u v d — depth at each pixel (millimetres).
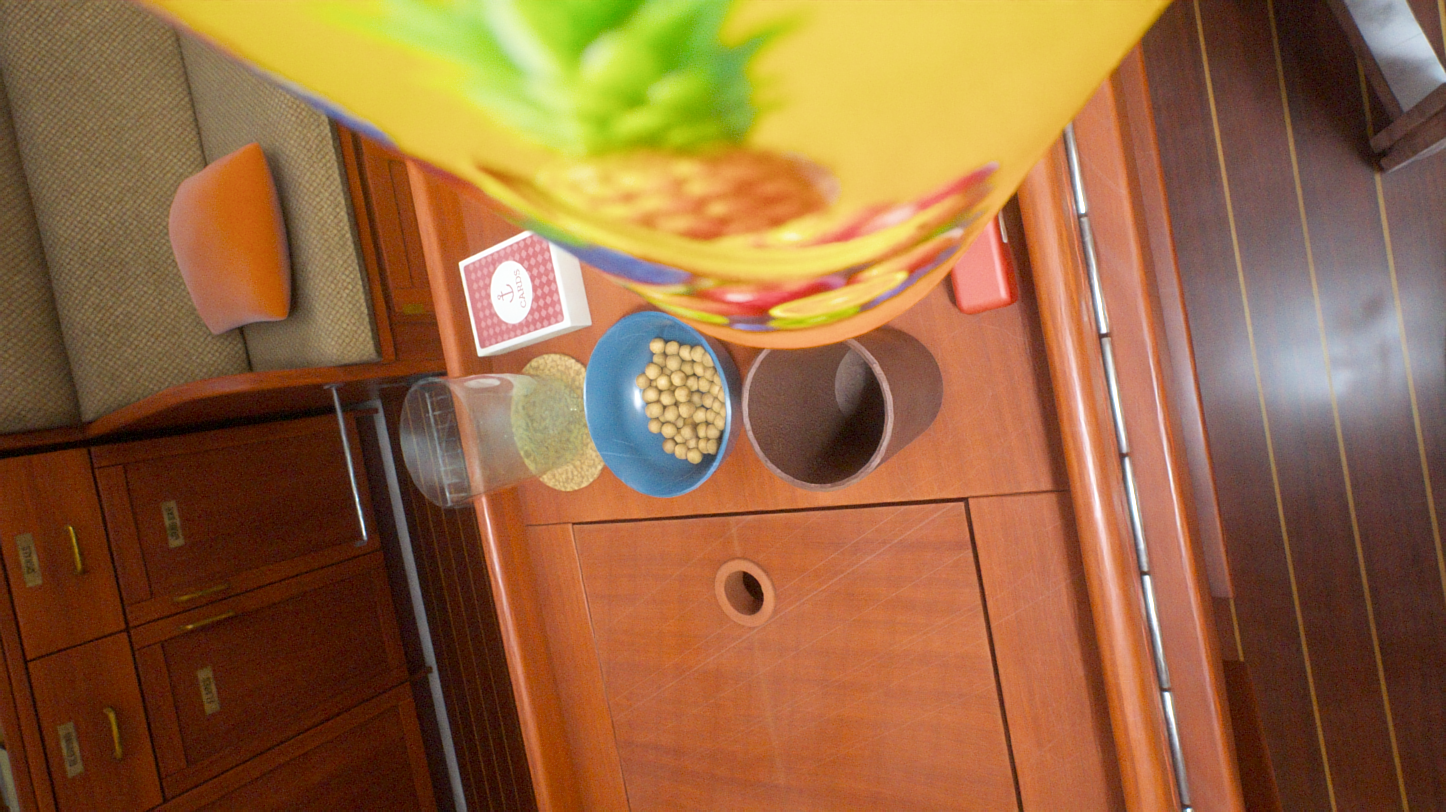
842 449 301
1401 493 770
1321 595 820
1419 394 751
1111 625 255
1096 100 275
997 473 299
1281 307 804
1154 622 288
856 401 325
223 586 1506
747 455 370
